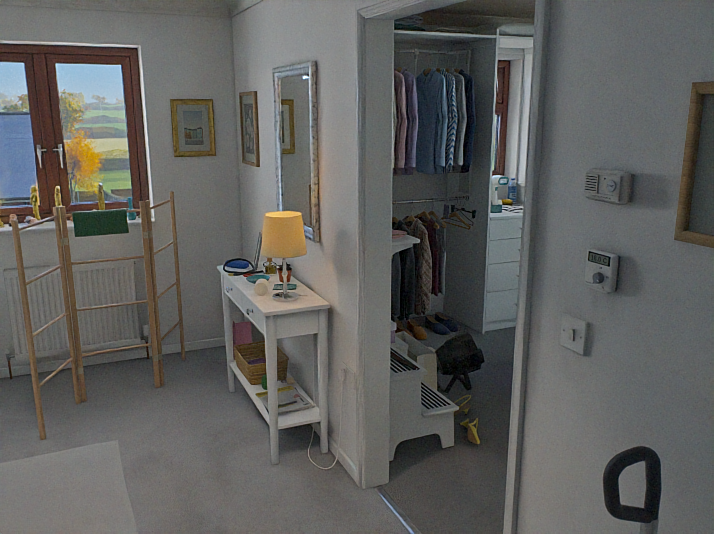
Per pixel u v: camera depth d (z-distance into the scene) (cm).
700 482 131.1
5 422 363.7
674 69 127.0
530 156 166.2
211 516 279.4
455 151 470.5
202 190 451.4
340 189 289.9
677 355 133.2
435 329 507.3
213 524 274.1
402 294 478.3
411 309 477.8
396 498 292.2
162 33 418.7
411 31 425.4
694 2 121.6
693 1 121.8
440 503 288.4
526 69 532.8
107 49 424.8
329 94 290.5
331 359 323.0
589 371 157.1
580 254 155.9
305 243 312.1
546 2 155.9
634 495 147.8
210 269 466.2
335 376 320.2
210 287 469.1
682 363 132.2
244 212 455.9
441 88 451.8
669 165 130.3
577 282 157.8
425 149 482.1
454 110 453.7
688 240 125.2
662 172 132.0
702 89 119.2
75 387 382.9
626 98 138.5
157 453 330.7
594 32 144.8
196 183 448.7
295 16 320.7
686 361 131.3
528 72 530.9
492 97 463.4
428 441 342.2
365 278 275.0
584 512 163.8
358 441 296.2
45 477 308.2
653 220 135.2
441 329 504.5
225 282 378.5
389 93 260.6
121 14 406.7
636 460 118.6
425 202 526.3
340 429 312.1
